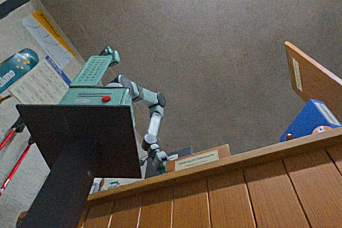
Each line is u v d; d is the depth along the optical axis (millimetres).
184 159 1050
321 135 810
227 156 961
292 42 2043
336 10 1873
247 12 1898
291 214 698
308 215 676
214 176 915
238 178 863
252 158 863
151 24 1975
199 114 2563
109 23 1978
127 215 953
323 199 691
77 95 924
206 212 817
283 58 2136
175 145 2873
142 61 2187
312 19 1920
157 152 1192
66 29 2018
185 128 2695
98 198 1052
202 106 2495
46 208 609
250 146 2853
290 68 1714
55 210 605
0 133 1249
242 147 2867
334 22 1931
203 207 836
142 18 1946
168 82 2321
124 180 2186
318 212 671
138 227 894
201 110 2528
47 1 1882
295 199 725
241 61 2164
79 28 2010
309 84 1496
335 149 790
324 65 2170
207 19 1939
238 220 750
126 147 847
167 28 1993
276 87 2328
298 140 834
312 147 818
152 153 1189
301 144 817
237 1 1849
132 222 917
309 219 668
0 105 1298
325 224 643
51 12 1934
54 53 1838
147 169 1469
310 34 1996
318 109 1050
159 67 2222
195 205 856
